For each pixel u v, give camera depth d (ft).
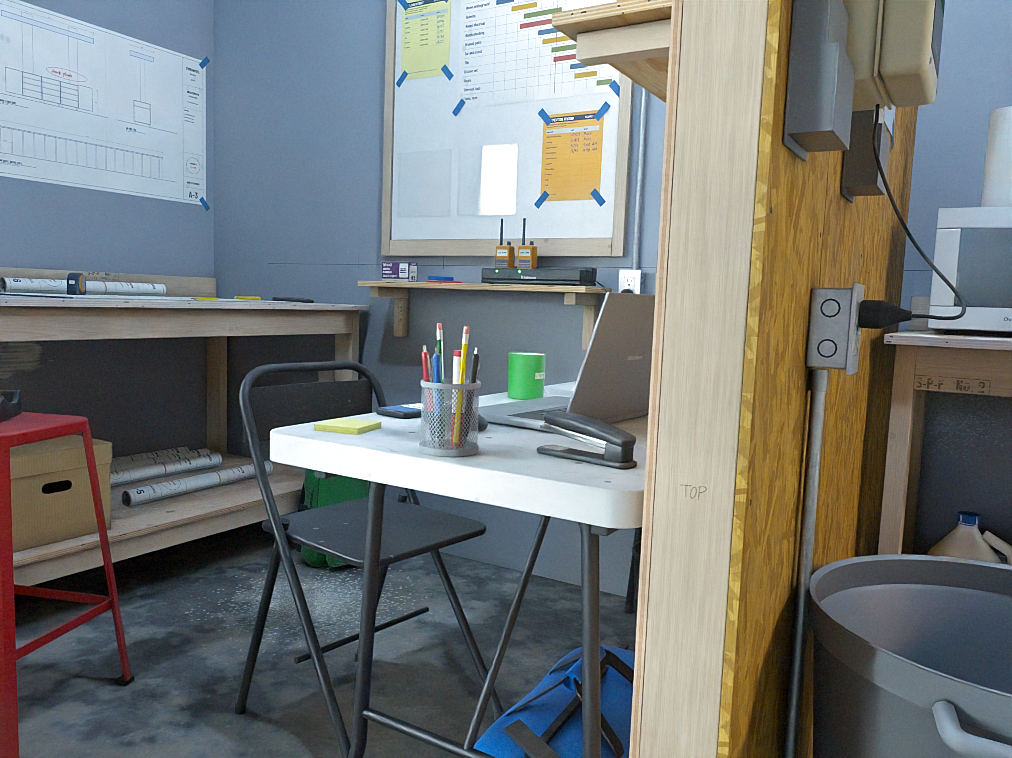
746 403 2.609
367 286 10.004
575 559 8.697
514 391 5.490
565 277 7.892
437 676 6.490
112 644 6.851
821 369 3.382
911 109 6.225
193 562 8.976
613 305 3.959
